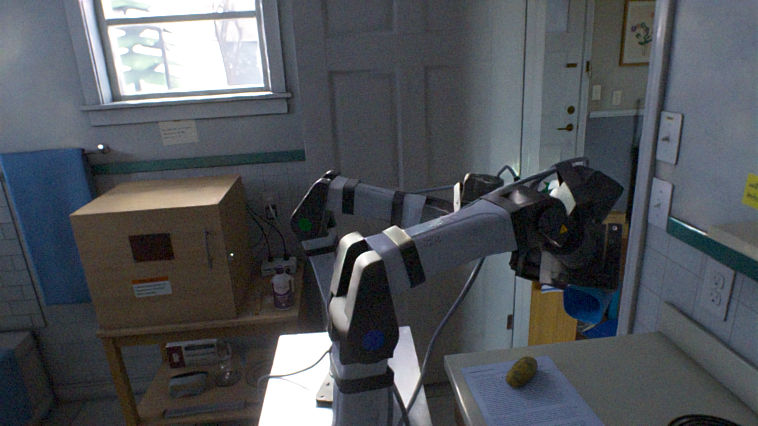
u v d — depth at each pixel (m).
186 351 2.189
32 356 2.193
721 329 0.958
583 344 1.104
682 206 1.048
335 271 0.571
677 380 0.965
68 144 1.969
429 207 0.857
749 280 0.880
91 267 1.638
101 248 1.621
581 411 0.899
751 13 0.826
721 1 0.890
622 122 3.875
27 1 1.787
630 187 4.067
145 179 2.048
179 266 1.671
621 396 0.932
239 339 2.339
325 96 1.823
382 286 0.503
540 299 2.405
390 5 1.769
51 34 1.832
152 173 2.043
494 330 2.296
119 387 1.791
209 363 2.228
